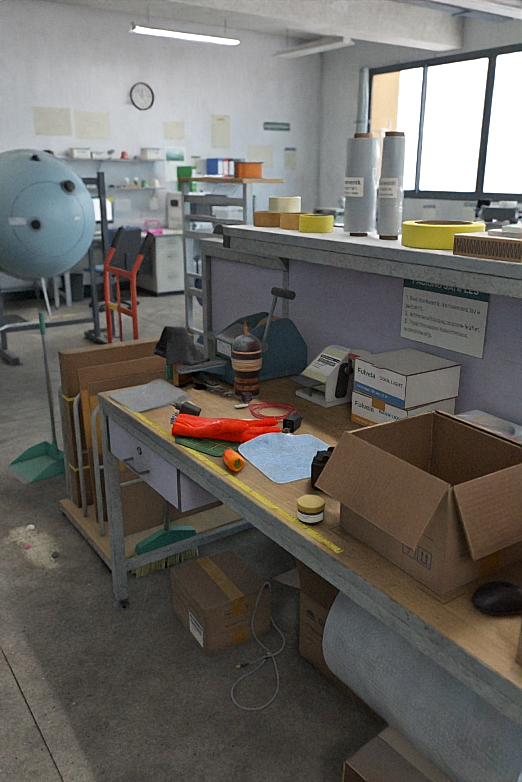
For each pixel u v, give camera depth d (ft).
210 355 10.401
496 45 23.497
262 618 7.223
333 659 4.909
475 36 24.110
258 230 6.762
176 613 7.551
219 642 6.995
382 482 3.738
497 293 4.563
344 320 7.151
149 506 8.971
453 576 3.651
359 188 5.973
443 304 5.992
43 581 8.198
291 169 31.391
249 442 5.551
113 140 26.218
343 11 21.235
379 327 6.730
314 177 32.295
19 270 17.607
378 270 5.458
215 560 7.633
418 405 5.654
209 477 5.161
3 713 6.215
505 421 5.576
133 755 5.775
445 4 20.072
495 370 5.668
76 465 9.345
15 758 5.743
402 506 3.573
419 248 5.238
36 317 22.798
